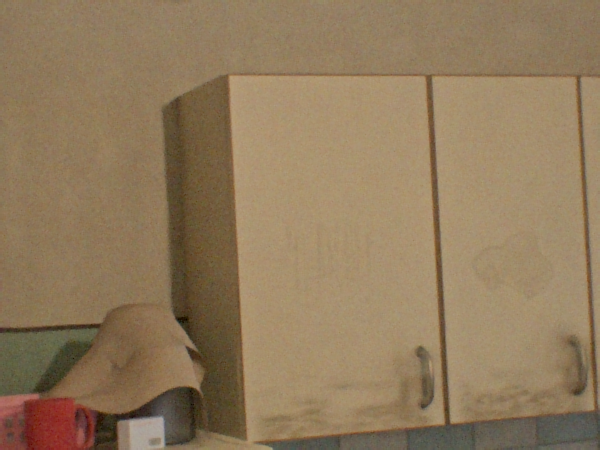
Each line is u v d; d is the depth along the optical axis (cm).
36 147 277.3
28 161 276.6
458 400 272.3
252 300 258.6
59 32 279.9
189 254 283.9
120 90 283.7
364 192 267.3
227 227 261.3
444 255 272.5
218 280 267.3
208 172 270.5
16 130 276.1
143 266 283.8
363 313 266.1
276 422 259.2
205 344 276.4
